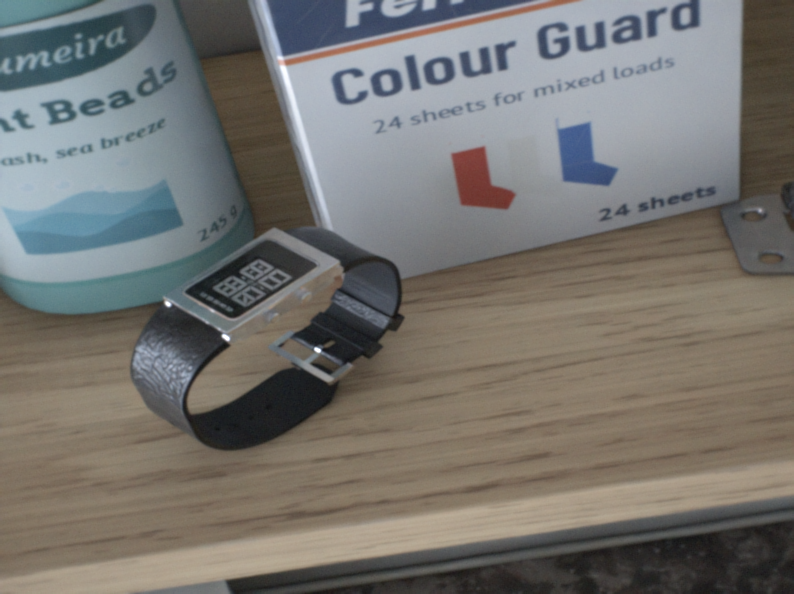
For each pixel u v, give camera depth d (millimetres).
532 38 467
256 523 475
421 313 526
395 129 483
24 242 507
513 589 955
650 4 467
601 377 499
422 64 465
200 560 476
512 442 485
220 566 480
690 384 494
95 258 515
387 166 494
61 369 526
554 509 476
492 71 474
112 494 488
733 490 479
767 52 599
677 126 510
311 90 463
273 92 614
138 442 501
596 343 509
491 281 533
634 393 493
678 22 476
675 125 510
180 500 484
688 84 497
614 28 472
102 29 448
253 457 492
